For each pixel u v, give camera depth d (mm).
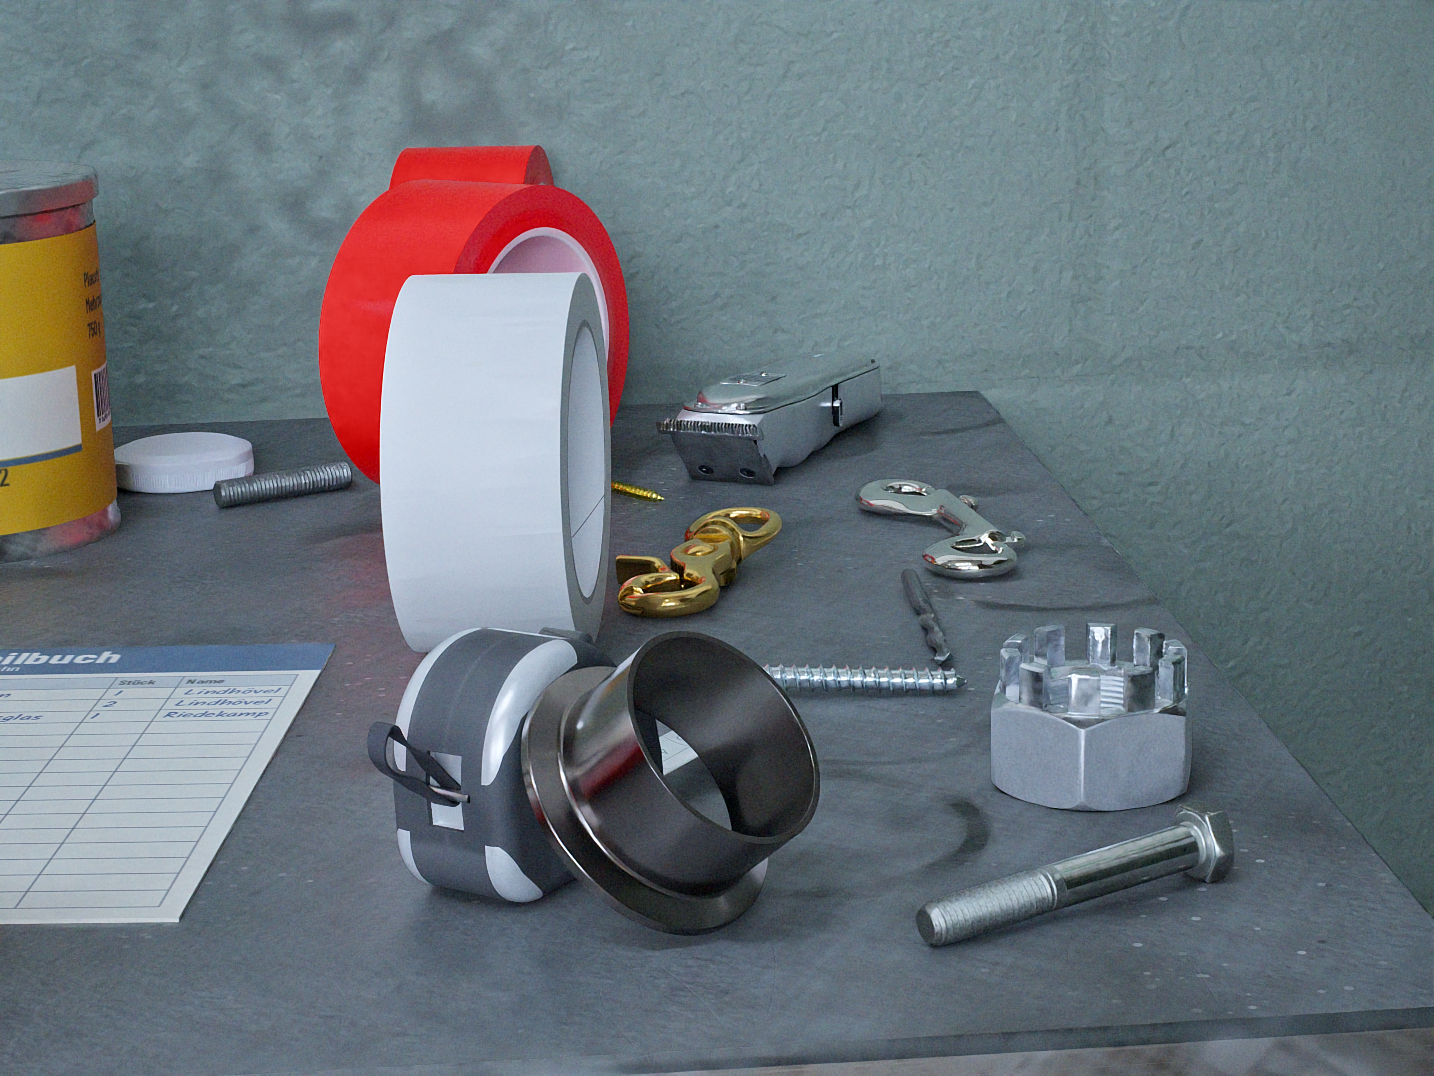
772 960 572
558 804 573
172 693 761
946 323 1160
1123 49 1138
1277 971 559
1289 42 1142
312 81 1117
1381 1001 543
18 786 688
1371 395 1181
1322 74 1147
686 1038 536
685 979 564
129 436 1102
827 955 574
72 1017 553
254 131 1120
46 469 913
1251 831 637
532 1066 528
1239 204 1157
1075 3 1132
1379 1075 539
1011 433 1062
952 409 1109
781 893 608
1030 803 659
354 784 686
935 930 572
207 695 758
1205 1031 536
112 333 1135
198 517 965
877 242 1150
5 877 627
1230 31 1140
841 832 644
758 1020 543
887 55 1132
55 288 906
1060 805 654
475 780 590
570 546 752
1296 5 1139
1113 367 1170
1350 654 1209
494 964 574
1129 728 648
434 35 1116
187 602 856
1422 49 1147
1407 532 1197
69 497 922
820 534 917
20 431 904
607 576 873
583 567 810
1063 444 1177
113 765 702
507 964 573
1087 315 1164
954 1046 533
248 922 600
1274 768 679
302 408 1149
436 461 736
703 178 1138
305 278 1136
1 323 894
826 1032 537
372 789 682
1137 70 1141
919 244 1151
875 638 798
